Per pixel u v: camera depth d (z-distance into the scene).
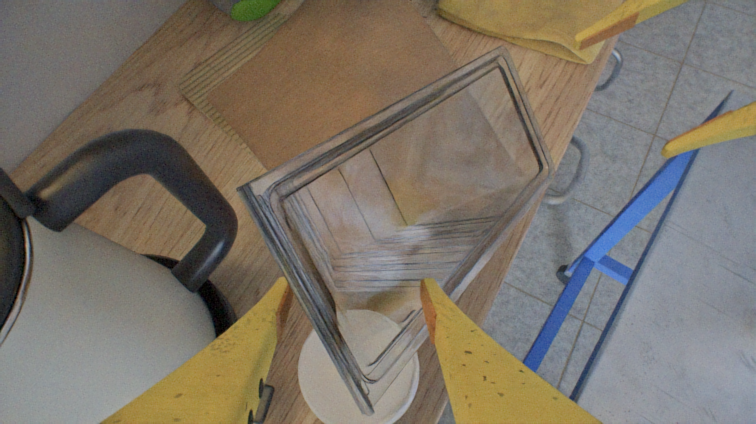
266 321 0.135
